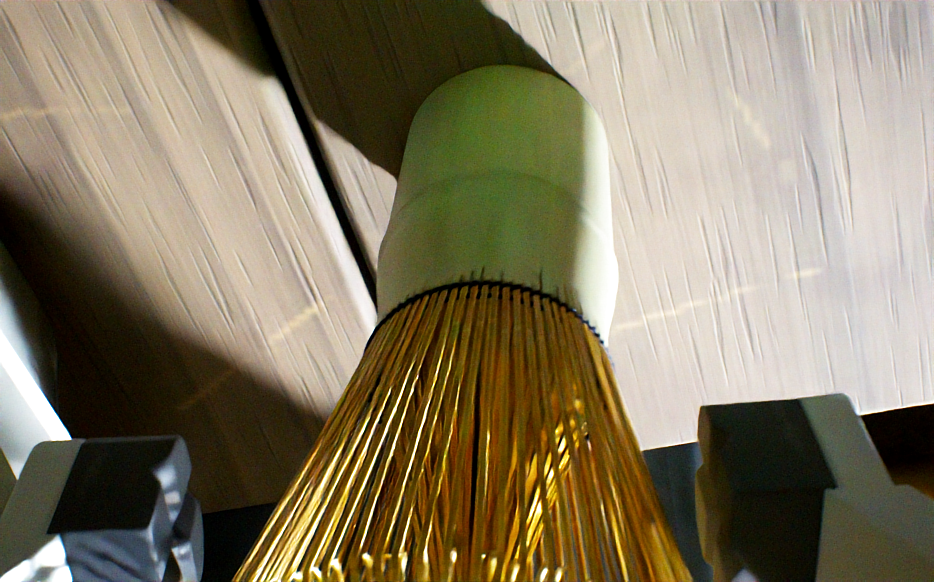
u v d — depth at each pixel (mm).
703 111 200
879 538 112
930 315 220
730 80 196
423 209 170
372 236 218
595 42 194
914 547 108
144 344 237
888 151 202
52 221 221
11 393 191
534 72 196
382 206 215
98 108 207
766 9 189
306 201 215
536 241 162
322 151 210
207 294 228
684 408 236
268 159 211
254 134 208
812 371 229
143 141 210
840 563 118
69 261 226
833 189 206
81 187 217
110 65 202
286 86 207
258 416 245
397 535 108
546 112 187
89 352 239
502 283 153
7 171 216
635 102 200
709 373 231
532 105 187
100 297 231
